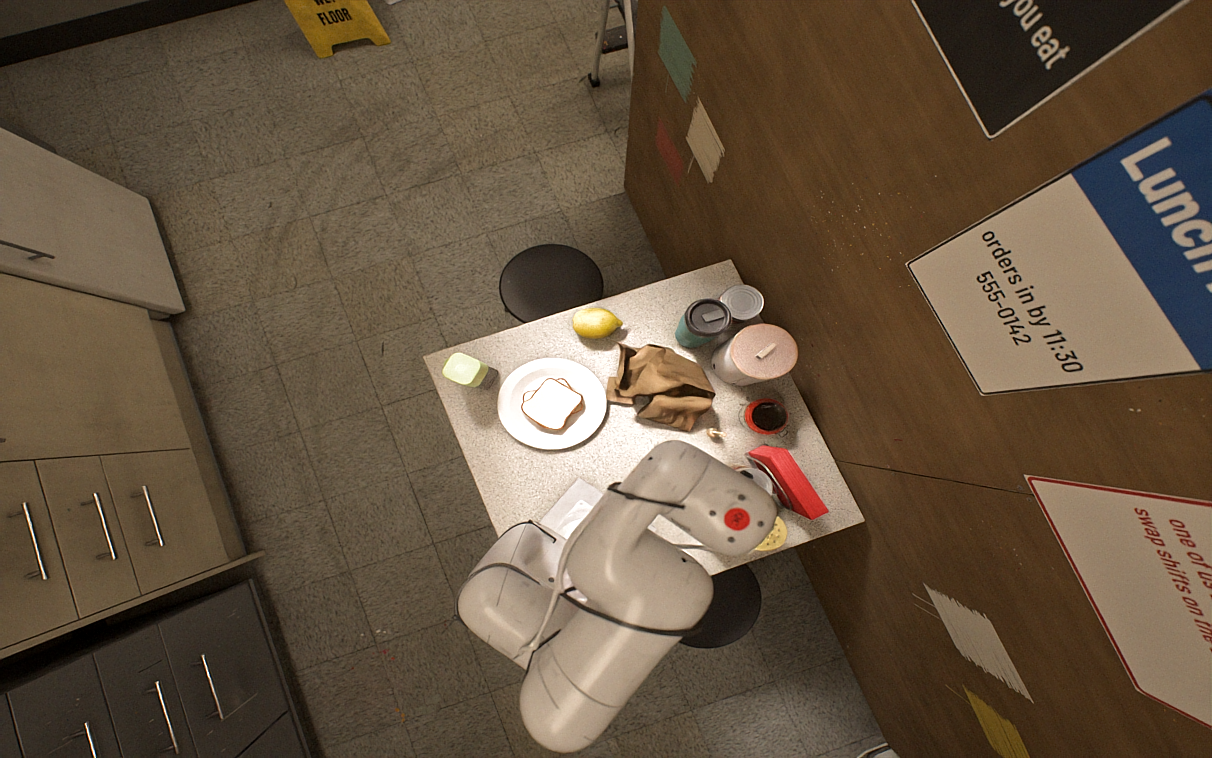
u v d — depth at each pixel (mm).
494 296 1747
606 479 941
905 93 484
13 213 1245
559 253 1305
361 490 1651
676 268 1557
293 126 1827
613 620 359
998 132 412
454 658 1582
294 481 1652
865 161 574
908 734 1298
